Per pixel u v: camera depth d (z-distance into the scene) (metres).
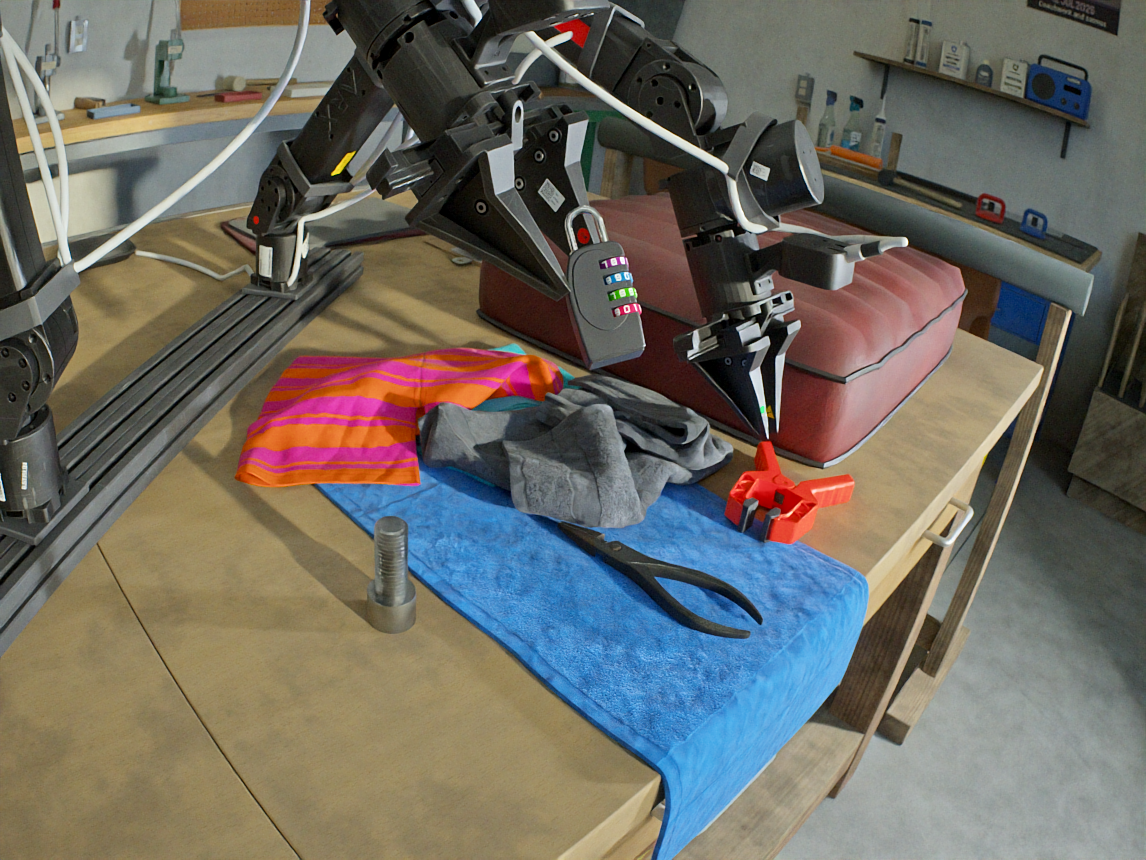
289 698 0.405
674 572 0.537
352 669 0.434
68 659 0.386
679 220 0.601
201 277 0.964
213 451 0.611
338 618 0.469
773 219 0.585
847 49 3.357
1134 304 2.651
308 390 0.695
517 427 0.668
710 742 0.421
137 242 1.078
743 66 3.761
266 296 0.839
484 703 0.428
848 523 0.640
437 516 0.573
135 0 2.355
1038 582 2.143
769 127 0.558
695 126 0.563
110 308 0.844
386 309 0.929
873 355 0.724
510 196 0.381
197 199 2.914
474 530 0.564
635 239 0.833
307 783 0.357
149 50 2.492
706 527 0.604
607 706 0.432
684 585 0.538
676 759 0.403
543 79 4.019
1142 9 2.319
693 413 0.650
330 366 0.770
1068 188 2.813
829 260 0.531
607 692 0.442
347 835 0.335
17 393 0.385
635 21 0.610
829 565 0.575
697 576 0.534
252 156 3.031
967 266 1.443
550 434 0.646
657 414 0.663
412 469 0.617
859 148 3.464
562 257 0.838
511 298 0.887
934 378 0.974
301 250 0.840
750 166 0.552
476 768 0.386
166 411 0.599
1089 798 1.379
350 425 0.644
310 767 0.367
